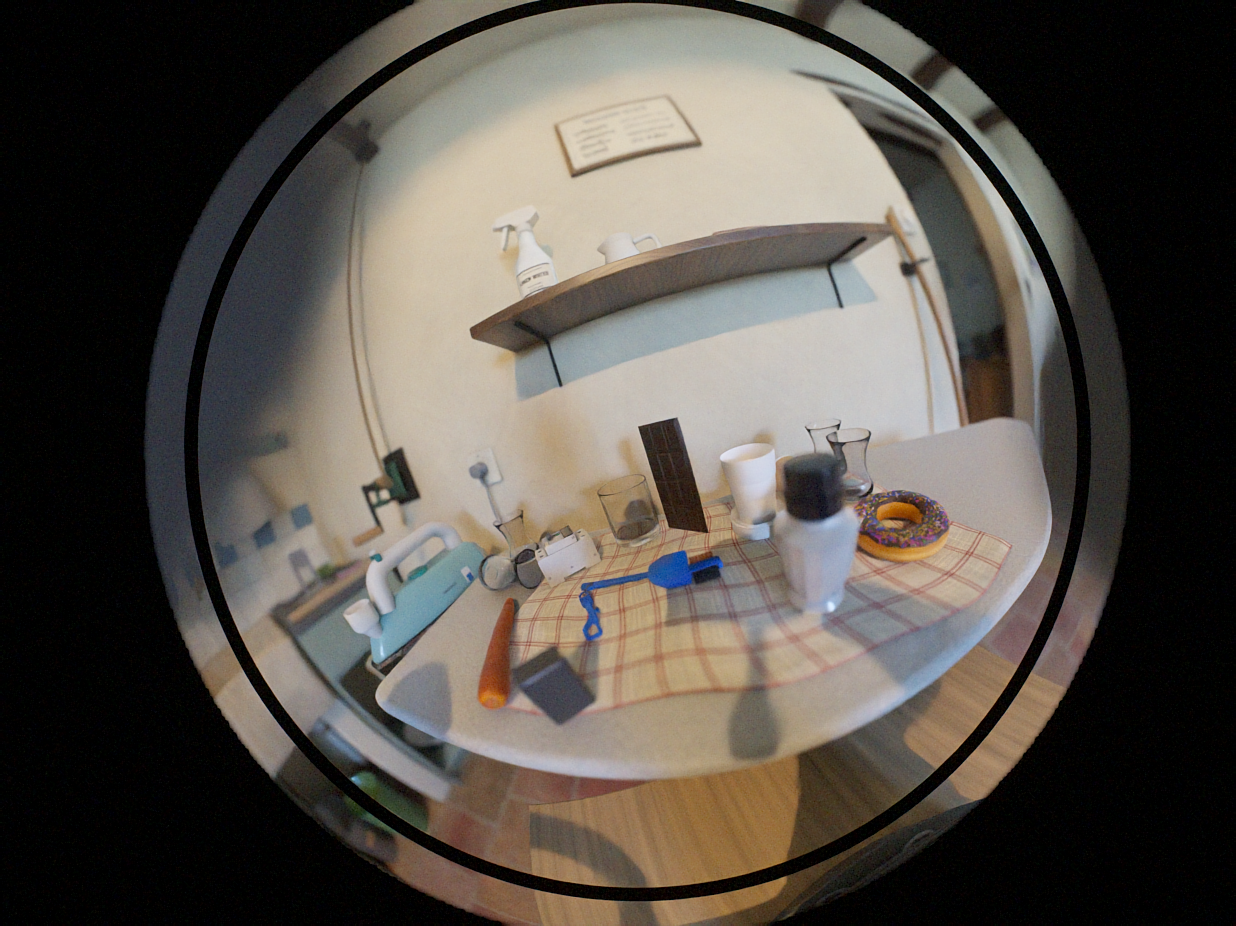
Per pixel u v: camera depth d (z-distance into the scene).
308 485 0.624
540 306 0.337
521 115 0.354
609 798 0.113
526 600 0.292
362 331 0.499
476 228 0.436
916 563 0.141
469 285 0.465
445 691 0.153
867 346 0.434
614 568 0.320
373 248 0.446
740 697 0.119
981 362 0.714
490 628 0.247
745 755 0.081
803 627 0.150
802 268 0.417
